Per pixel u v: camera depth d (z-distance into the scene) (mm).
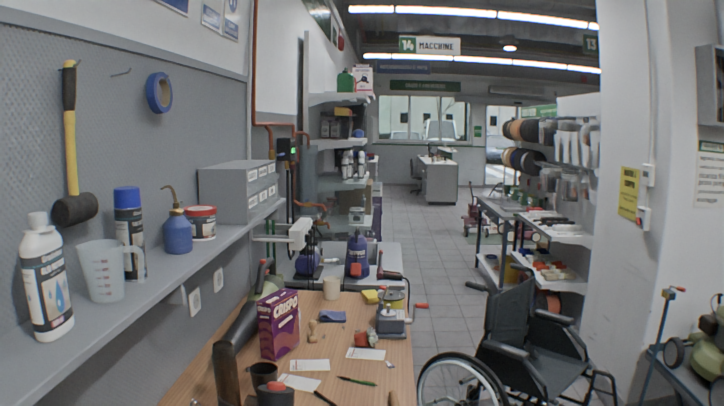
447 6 5895
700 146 1877
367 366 1465
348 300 2069
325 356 1534
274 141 2723
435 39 6503
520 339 2322
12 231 638
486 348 2047
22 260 562
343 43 6093
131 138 1066
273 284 1874
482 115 12600
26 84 653
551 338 2272
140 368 1085
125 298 814
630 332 2238
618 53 2420
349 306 1997
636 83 2232
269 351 1482
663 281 2012
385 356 1535
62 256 643
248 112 2065
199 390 1267
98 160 921
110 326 684
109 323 695
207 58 1621
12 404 412
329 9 5089
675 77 1845
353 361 1500
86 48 830
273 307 1456
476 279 5071
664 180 1978
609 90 2604
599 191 2818
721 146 1861
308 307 1979
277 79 2757
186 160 1420
